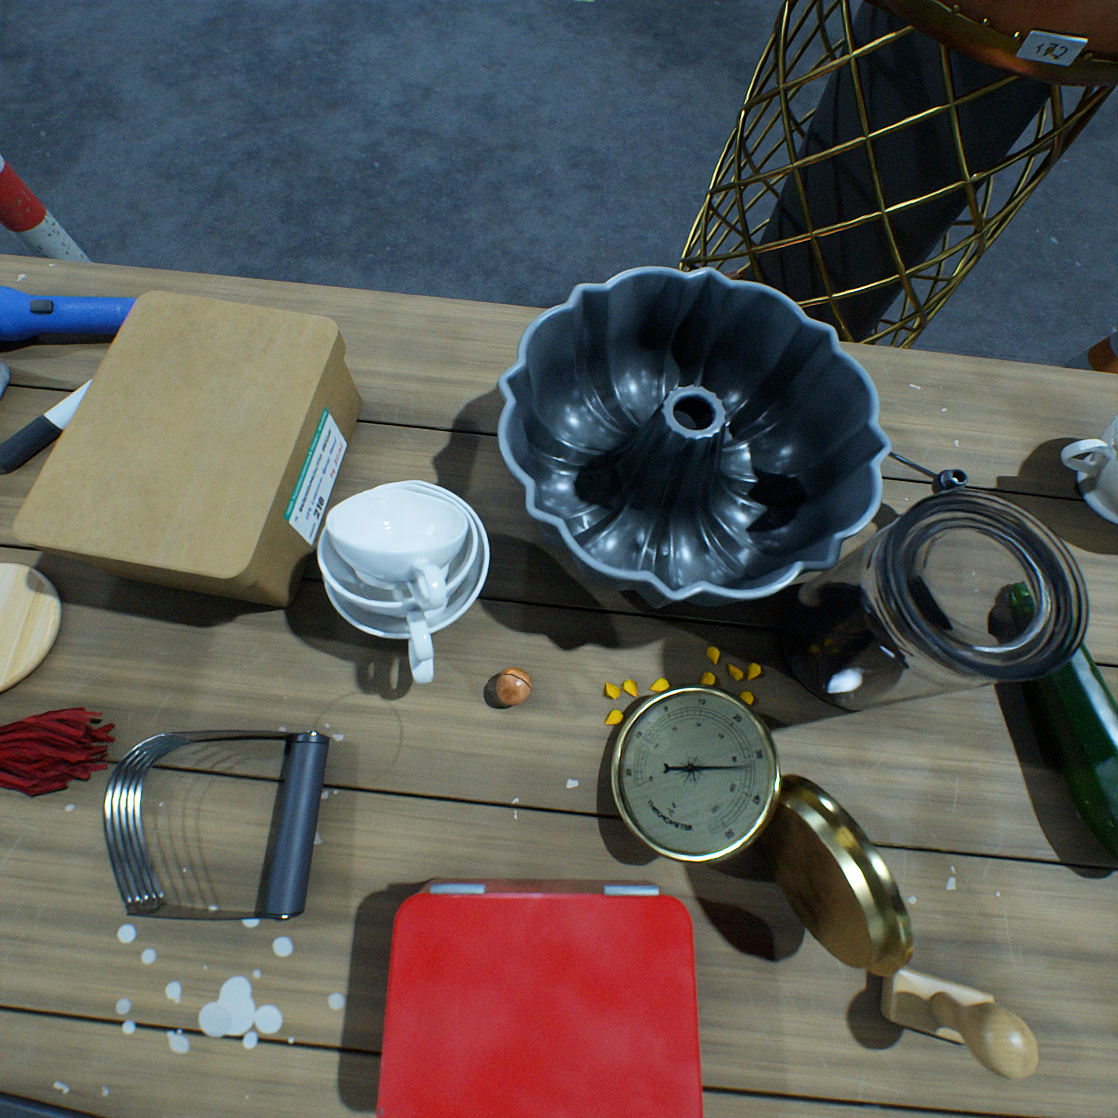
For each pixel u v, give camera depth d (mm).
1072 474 499
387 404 496
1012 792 405
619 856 382
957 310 1582
